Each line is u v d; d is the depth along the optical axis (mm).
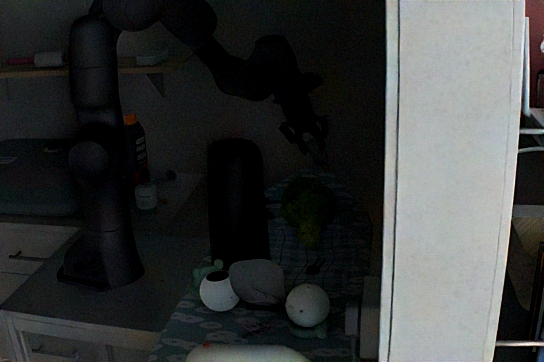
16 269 2047
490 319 674
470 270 653
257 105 2205
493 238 637
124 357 2097
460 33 575
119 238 1588
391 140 624
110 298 1557
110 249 1583
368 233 1700
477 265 650
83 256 1600
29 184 1976
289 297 1284
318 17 2073
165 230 1901
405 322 685
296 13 2079
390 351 701
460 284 660
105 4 1434
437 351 692
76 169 1441
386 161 632
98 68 1439
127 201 1597
